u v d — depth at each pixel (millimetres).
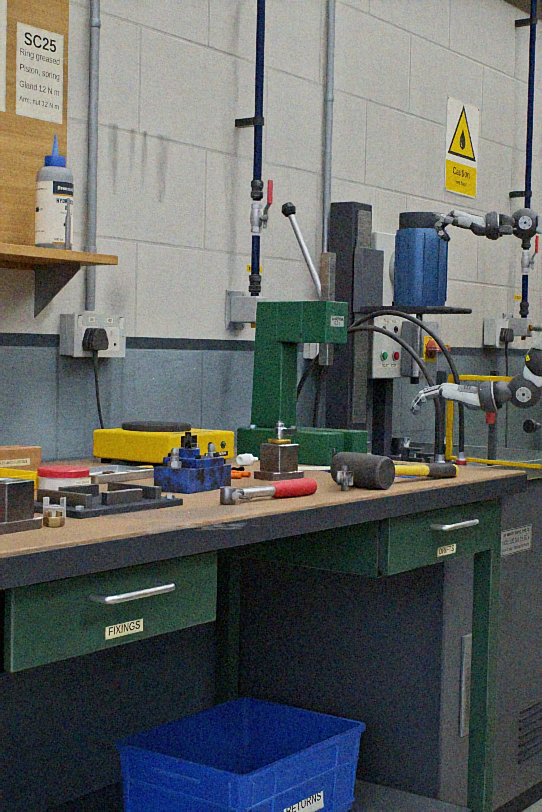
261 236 3015
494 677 2520
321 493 2030
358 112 3339
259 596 2942
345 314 2596
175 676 2827
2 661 1474
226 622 2881
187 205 2788
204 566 1734
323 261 2575
